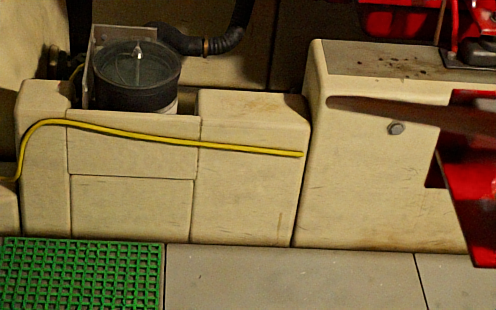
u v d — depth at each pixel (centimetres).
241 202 169.9
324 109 156.8
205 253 174.2
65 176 163.8
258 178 166.2
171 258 172.2
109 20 216.5
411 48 168.2
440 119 28.6
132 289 164.2
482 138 55.1
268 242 177.0
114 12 215.2
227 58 225.1
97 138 158.5
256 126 158.8
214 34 220.4
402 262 177.9
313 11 217.7
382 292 171.0
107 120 156.1
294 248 177.8
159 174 164.5
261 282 169.8
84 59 187.7
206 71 227.3
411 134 161.4
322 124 158.9
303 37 222.2
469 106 55.9
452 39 166.2
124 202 168.4
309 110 164.4
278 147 161.8
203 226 173.4
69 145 159.2
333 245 178.4
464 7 171.4
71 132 157.4
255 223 173.5
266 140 160.6
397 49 167.3
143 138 157.9
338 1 173.8
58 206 168.2
